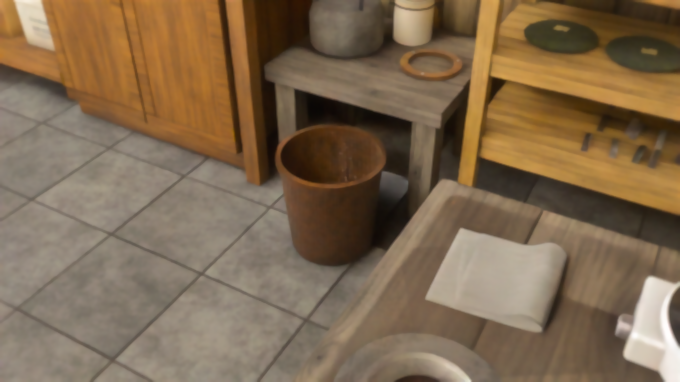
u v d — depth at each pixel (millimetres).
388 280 790
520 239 846
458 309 751
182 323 1679
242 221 1997
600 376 679
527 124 1861
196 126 2135
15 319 1692
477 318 742
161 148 2311
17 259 1869
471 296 760
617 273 797
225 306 1724
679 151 1752
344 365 680
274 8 2009
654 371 684
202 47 1929
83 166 2234
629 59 1581
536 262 789
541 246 811
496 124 1862
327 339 719
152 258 1869
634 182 1648
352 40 1930
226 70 1928
